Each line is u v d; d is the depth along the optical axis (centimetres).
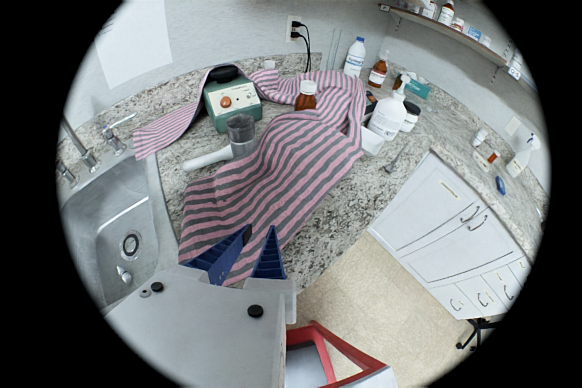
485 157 54.0
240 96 36.2
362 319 79.9
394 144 44.2
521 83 32.4
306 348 52.2
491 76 49.5
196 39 35.9
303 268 22.0
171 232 21.3
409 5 58.7
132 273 25.1
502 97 49.0
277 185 25.2
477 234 48.1
